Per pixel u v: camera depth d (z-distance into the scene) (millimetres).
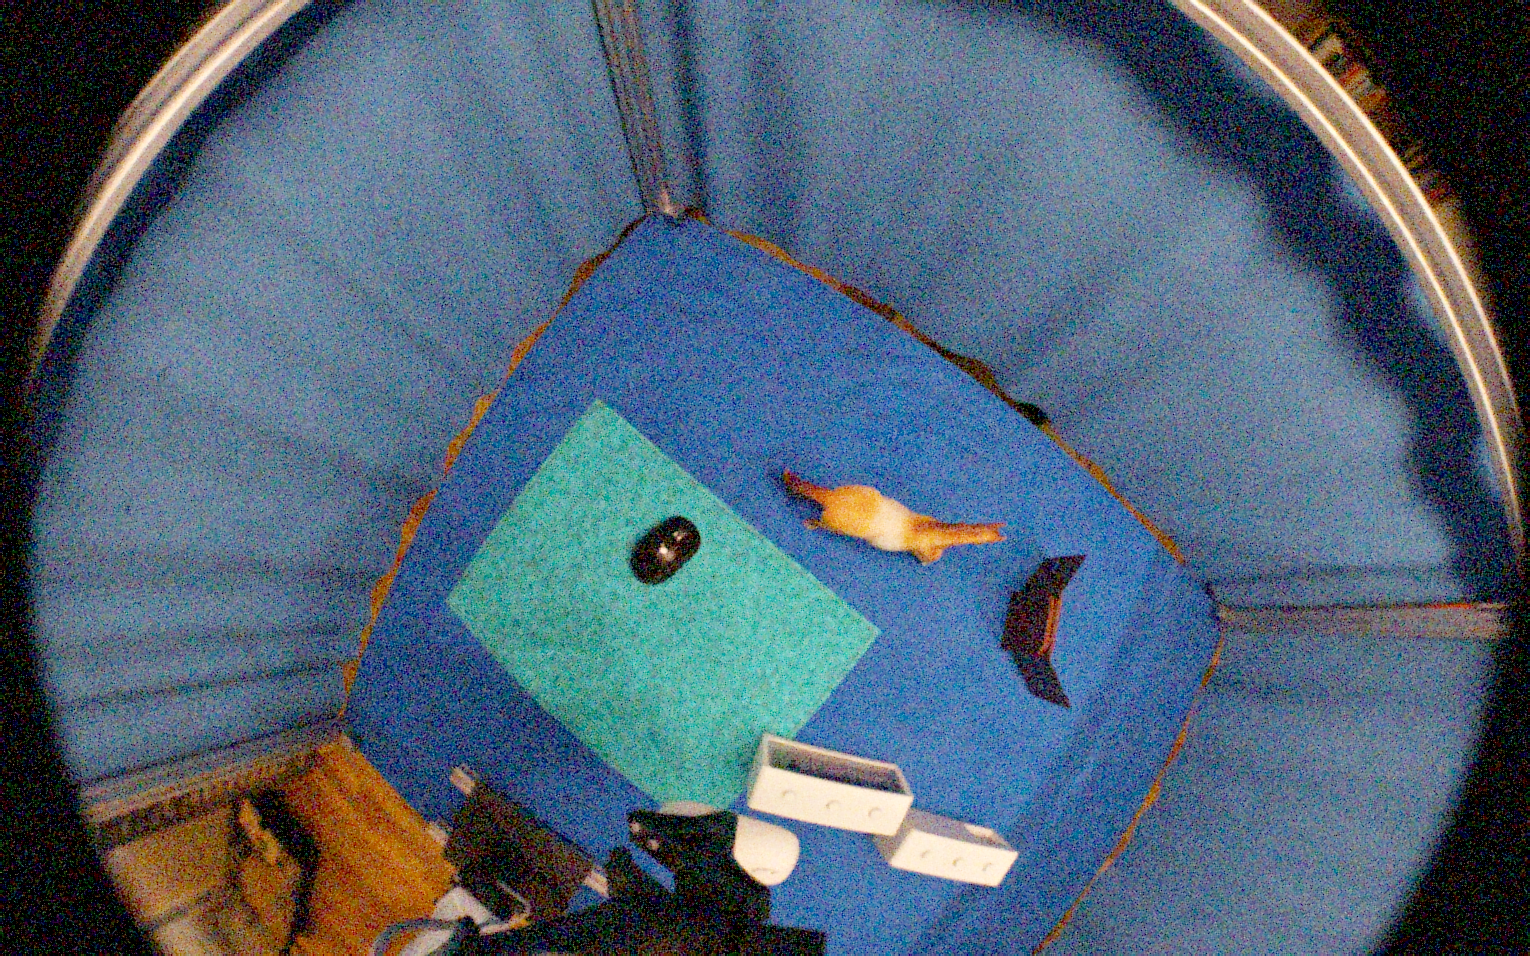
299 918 882
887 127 347
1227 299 251
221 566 249
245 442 244
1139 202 250
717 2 262
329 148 178
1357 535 251
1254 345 252
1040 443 613
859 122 358
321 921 967
